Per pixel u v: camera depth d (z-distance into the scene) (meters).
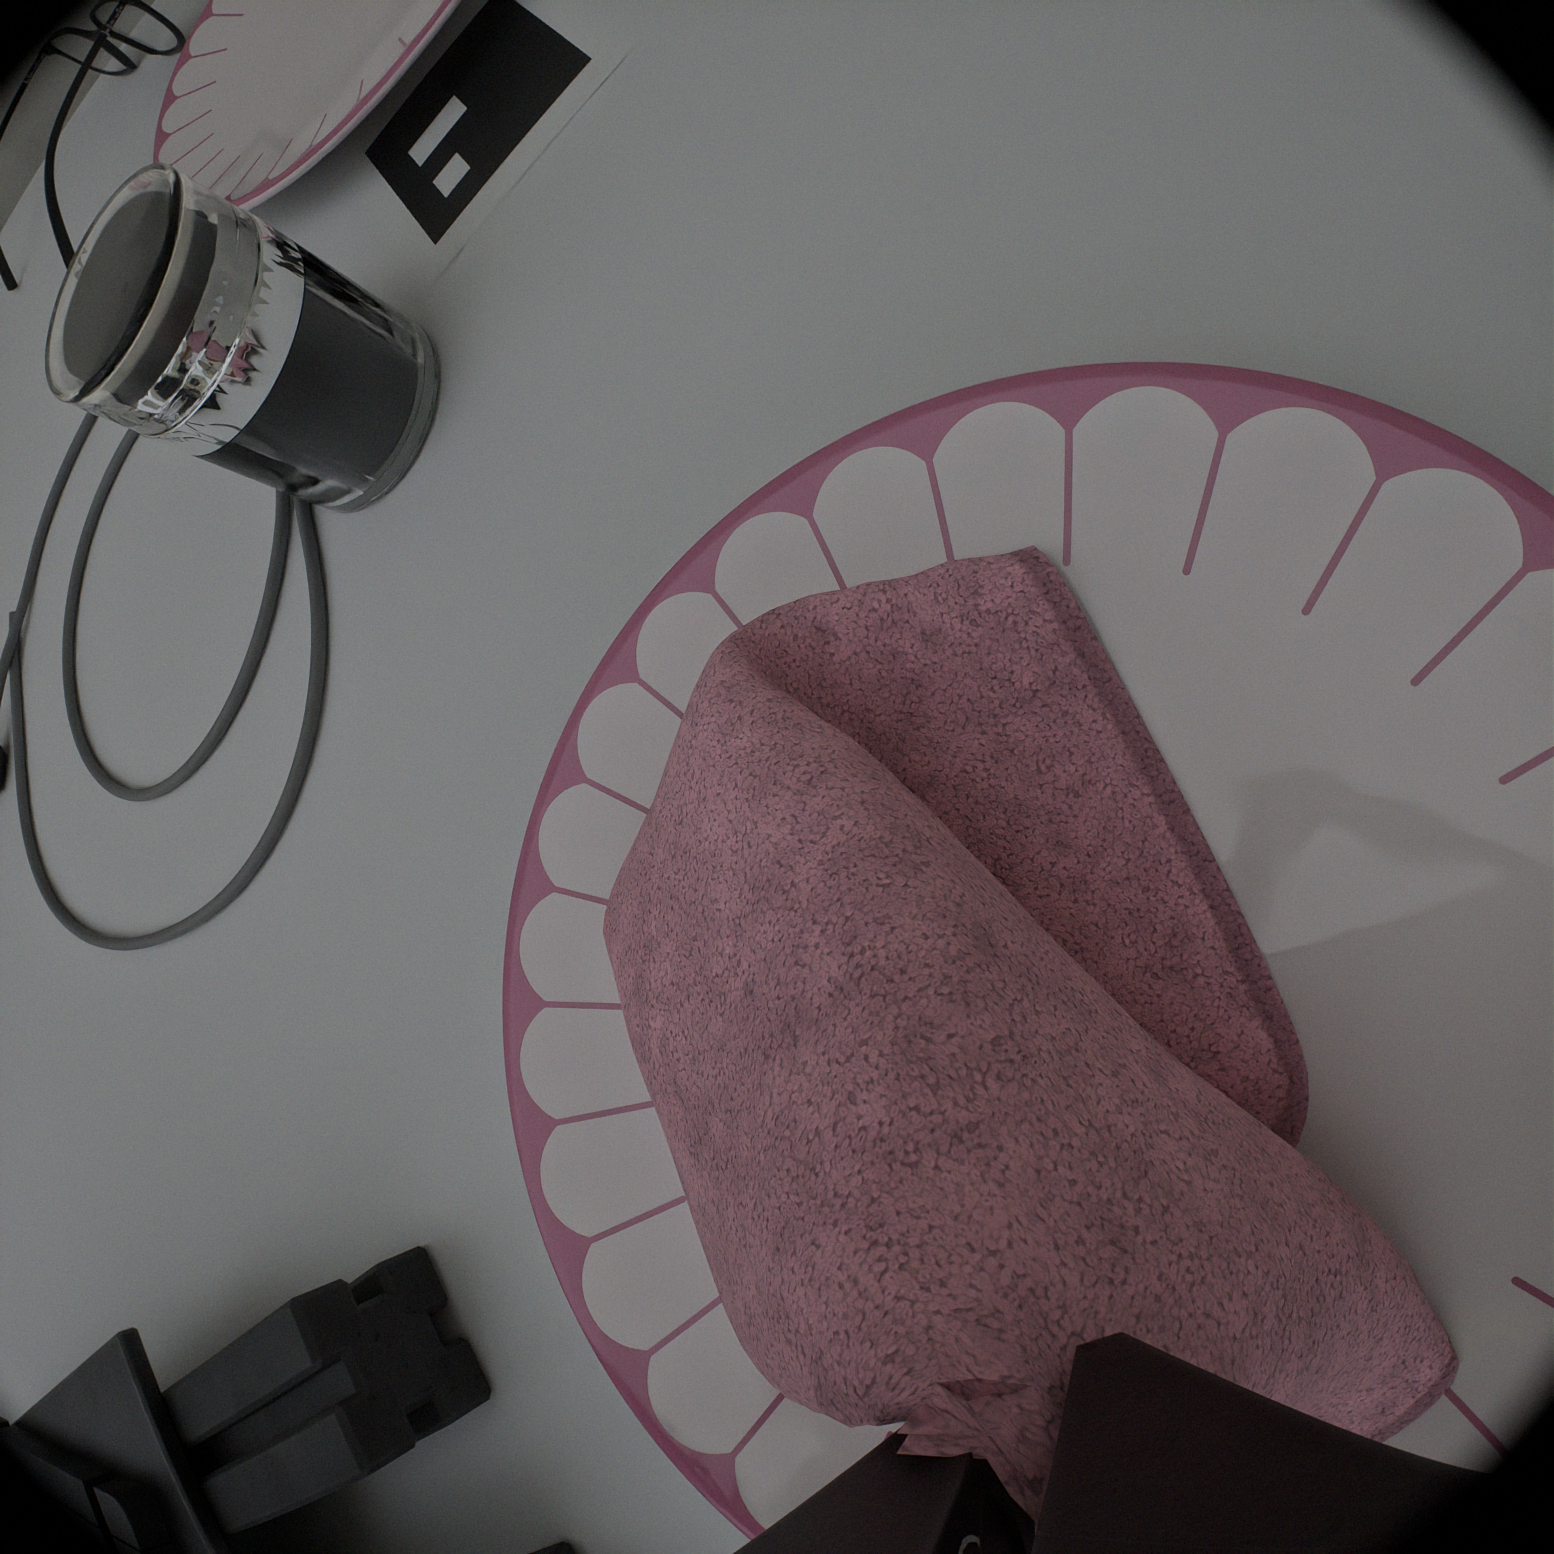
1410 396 0.135
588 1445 0.184
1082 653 0.143
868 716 0.155
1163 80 0.159
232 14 0.324
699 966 0.130
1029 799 0.148
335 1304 0.182
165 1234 0.264
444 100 0.262
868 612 0.151
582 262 0.224
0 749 0.348
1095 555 0.144
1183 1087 0.101
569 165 0.231
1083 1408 0.058
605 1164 0.170
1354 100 0.142
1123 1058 0.098
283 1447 0.173
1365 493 0.122
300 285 0.200
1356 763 0.126
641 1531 0.176
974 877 0.110
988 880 0.114
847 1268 0.076
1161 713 0.141
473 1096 0.209
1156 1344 0.072
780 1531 0.057
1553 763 0.110
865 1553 0.050
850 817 0.114
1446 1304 0.109
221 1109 0.254
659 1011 0.139
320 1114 0.233
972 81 0.179
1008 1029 0.091
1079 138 0.166
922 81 0.184
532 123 0.241
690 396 0.203
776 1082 0.101
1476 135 0.131
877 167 0.187
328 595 0.255
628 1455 0.179
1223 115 0.153
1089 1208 0.079
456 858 0.220
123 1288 0.275
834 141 0.193
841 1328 0.073
